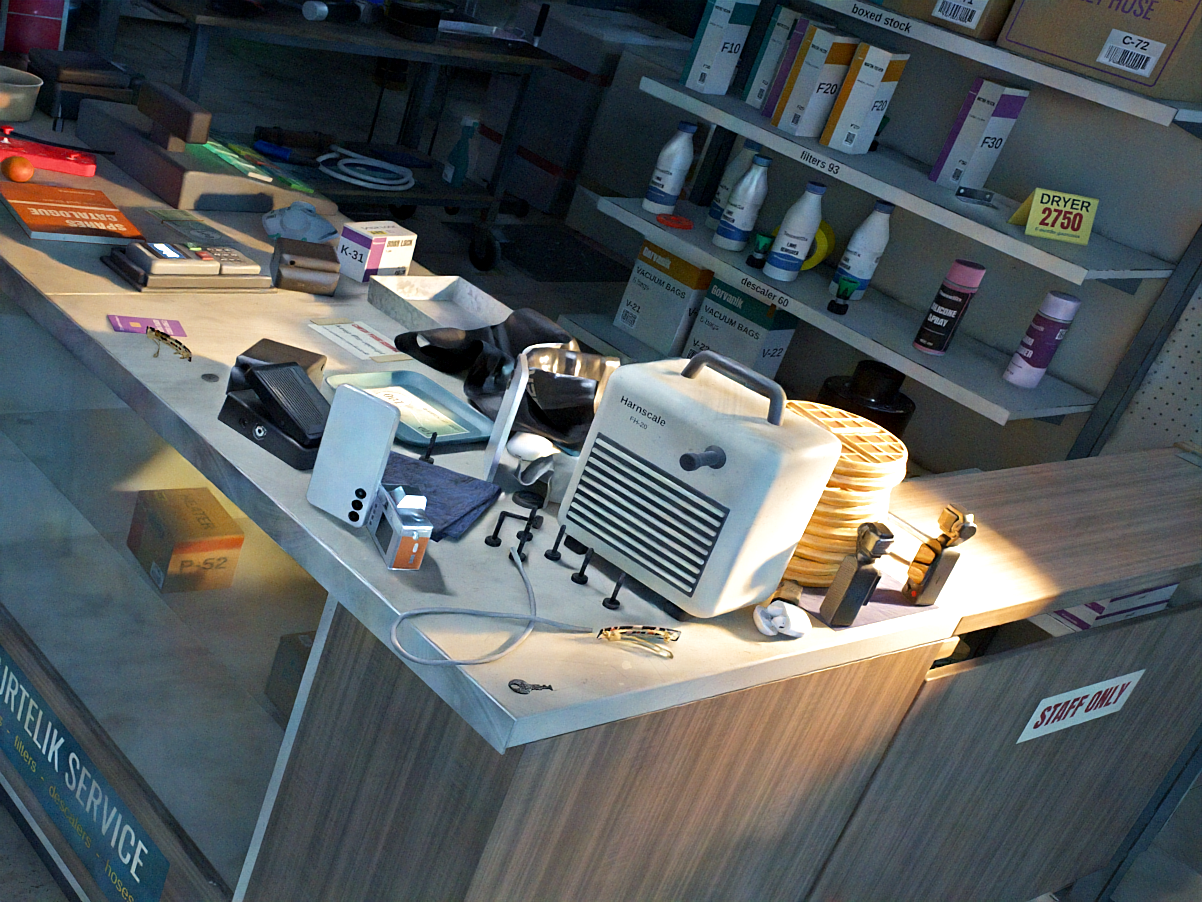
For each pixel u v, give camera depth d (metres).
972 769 2.126
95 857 2.082
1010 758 2.188
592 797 1.518
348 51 4.658
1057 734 2.243
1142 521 2.226
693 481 1.543
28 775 2.222
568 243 6.021
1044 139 3.066
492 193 5.316
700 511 1.541
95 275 2.079
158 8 4.359
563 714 1.399
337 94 7.377
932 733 1.973
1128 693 2.317
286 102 6.970
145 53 7.118
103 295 2.021
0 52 6.459
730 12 3.299
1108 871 2.776
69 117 2.697
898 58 3.071
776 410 1.534
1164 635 2.264
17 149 2.414
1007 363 3.102
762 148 3.588
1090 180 3.004
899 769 1.977
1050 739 2.238
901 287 3.342
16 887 2.236
